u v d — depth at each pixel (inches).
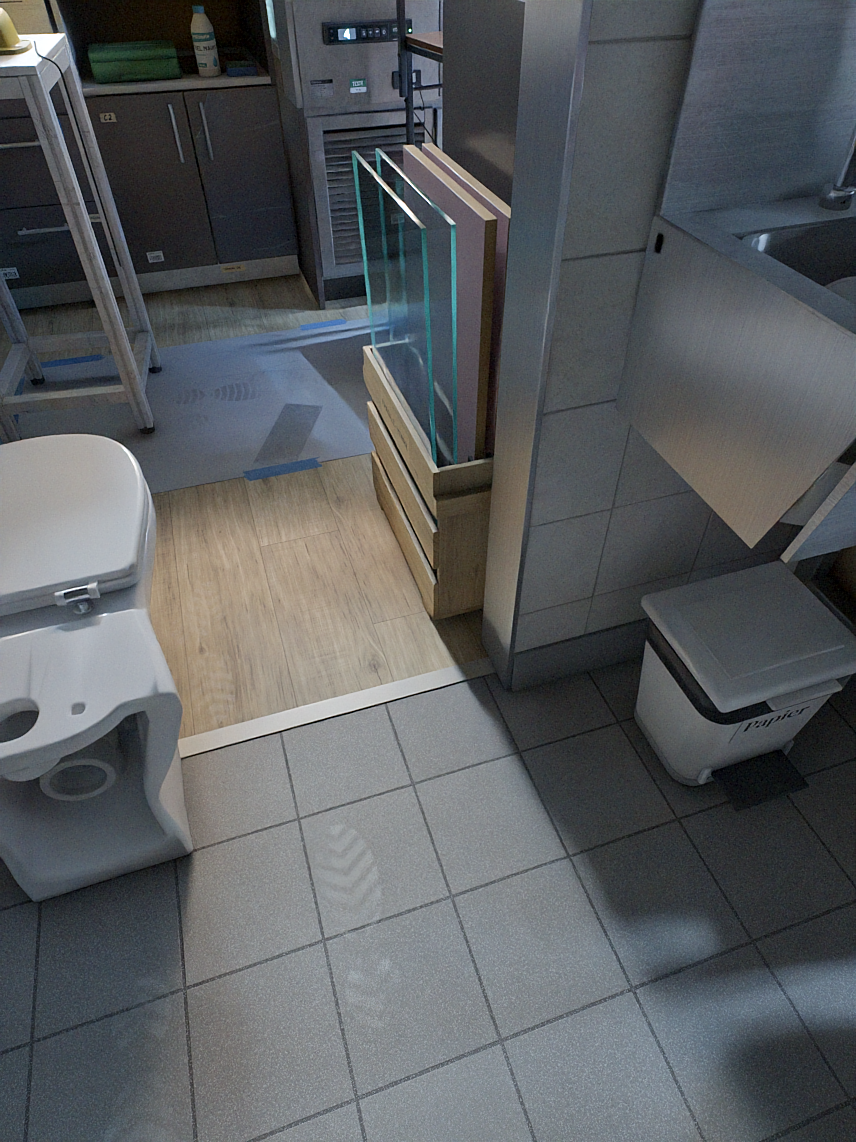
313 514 69.58
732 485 30.67
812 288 25.78
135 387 75.49
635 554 48.84
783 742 47.86
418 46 74.02
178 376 88.61
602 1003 39.46
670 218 31.03
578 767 49.82
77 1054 37.87
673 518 47.56
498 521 47.27
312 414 82.34
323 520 68.93
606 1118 35.86
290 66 83.80
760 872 44.59
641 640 55.87
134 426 80.61
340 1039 38.28
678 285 31.15
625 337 36.52
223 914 42.87
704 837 46.20
